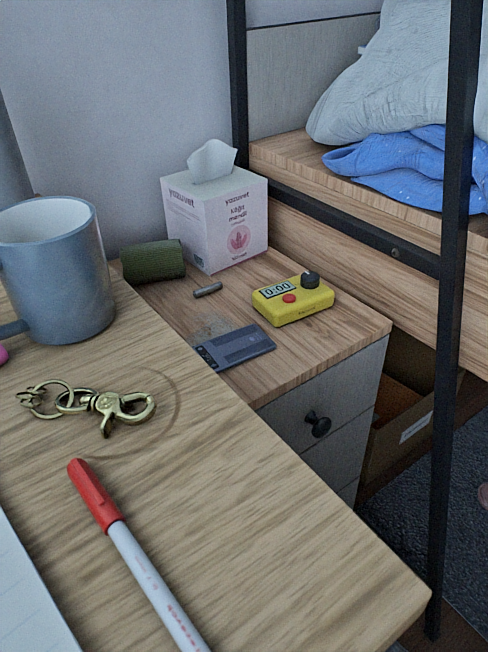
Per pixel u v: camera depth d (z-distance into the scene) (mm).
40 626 209
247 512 258
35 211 377
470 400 1303
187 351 365
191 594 226
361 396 648
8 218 365
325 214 647
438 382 596
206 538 248
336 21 747
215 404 321
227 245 681
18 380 346
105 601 225
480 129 447
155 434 302
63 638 205
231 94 715
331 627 213
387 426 1002
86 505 265
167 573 234
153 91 663
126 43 613
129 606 223
